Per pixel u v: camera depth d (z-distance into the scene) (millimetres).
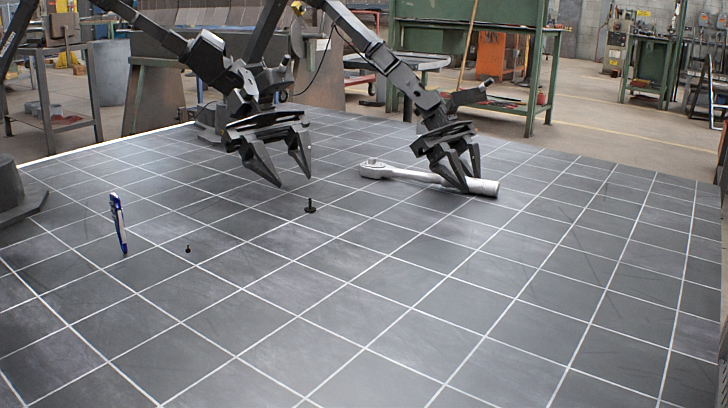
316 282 587
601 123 4890
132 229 703
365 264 630
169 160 1011
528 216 784
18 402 375
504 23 4024
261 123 803
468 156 1081
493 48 7017
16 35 663
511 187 907
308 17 10068
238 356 458
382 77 5284
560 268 629
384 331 502
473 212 794
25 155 3483
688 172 3467
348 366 452
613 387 424
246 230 712
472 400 413
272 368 445
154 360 445
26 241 653
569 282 597
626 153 3869
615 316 529
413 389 425
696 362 450
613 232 734
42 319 489
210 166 978
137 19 730
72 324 485
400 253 660
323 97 2209
